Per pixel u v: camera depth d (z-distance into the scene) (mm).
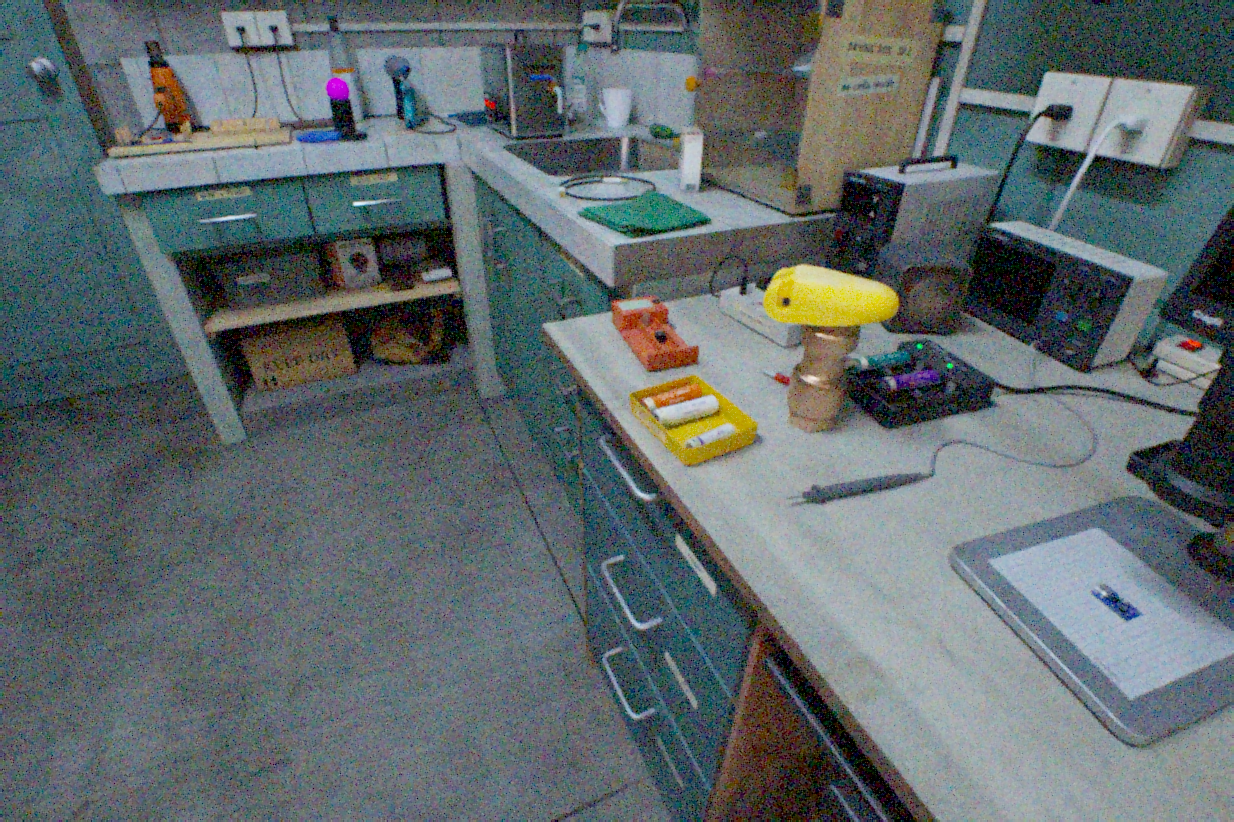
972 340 721
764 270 931
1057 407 594
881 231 746
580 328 734
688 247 848
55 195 1661
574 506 1379
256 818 915
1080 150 705
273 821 913
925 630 370
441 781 973
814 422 545
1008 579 389
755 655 502
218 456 1699
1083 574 392
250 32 1636
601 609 960
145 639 1184
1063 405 597
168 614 1237
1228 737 309
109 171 1274
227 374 1708
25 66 1457
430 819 924
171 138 1418
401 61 1724
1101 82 666
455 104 1992
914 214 755
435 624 1234
